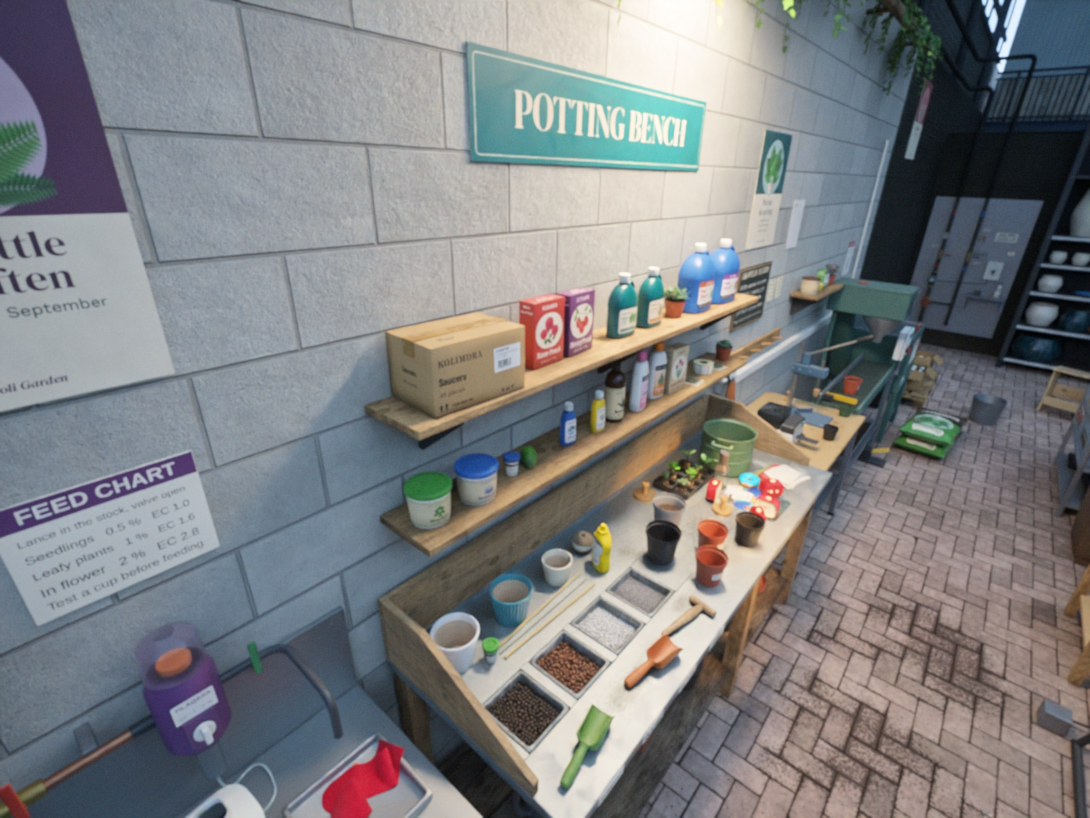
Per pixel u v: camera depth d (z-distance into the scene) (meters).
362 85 1.115
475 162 1.391
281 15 0.970
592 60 1.614
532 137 1.509
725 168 2.487
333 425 1.291
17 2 0.727
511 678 1.581
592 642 1.713
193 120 0.915
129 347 0.932
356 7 1.063
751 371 3.493
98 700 1.062
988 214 7.216
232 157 0.974
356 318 1.257
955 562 3.469
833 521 3.850
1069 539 3.728
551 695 1.533
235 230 1.011
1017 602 3.152
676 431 2.828
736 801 2.105
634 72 1.782
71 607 0.978
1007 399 6.133
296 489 1.264
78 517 0.947
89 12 0.785
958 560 3.489
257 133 0.994
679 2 1.861
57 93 0.779
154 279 0.937
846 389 3.984
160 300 0.952
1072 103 9.105
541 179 1.592
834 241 4.327
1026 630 2.954
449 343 1.233
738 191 2.666
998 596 3.194
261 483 1.193
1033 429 5.398
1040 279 6.769
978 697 2.562
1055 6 9.318
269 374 1.138
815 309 4.480
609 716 1.456
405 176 1.249
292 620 1.361
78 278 0.855
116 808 1.132
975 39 7.324
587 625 1.814
